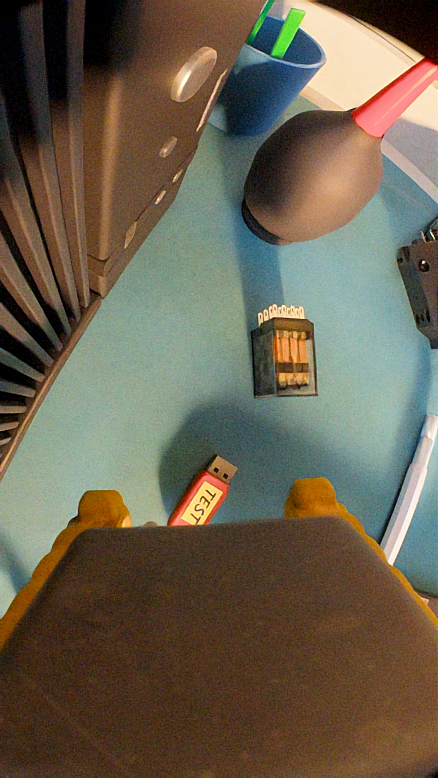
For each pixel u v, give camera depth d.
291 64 0.121
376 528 0.215
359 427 0.210
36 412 0.177
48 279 0.092
